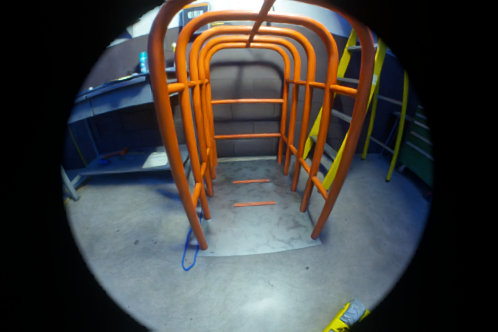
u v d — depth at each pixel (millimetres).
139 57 942
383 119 1566
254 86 1326
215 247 822
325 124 695
